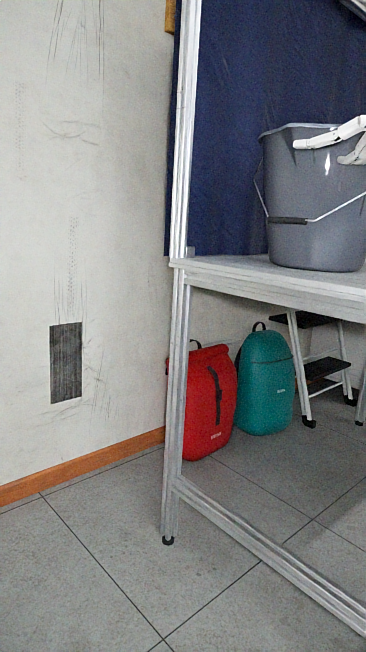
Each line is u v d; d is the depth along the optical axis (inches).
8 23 40.60
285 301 31.08
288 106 48.34
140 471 59.62
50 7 42.80
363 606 30.53
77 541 46.25
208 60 38.63
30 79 43.01
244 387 69.68
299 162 32.13
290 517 52.10
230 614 38.75
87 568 42.82
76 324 52.68
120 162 52.01
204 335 69.42
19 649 34.54
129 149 52.46
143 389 62.88
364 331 83.13
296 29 46.35
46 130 45.19
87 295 52.97
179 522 50.08
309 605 40.16
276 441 70.15
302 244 33.99
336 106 54.56
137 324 59.40
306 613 39.31
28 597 39.22
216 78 39.70
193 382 58.99
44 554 44.23
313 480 59.98
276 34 43.81
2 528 47.47
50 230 47.90
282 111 48.02
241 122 43.43
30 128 44.05
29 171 44.93
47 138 45.44
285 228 34.52
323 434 73.49
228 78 41.26
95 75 47.49
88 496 53.70
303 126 30.35
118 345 57.96
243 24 40.96
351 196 31.86
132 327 58.92
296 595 41.16
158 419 66.44
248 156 44.51
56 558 43.81
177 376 41.39
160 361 63.98
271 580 42.72
